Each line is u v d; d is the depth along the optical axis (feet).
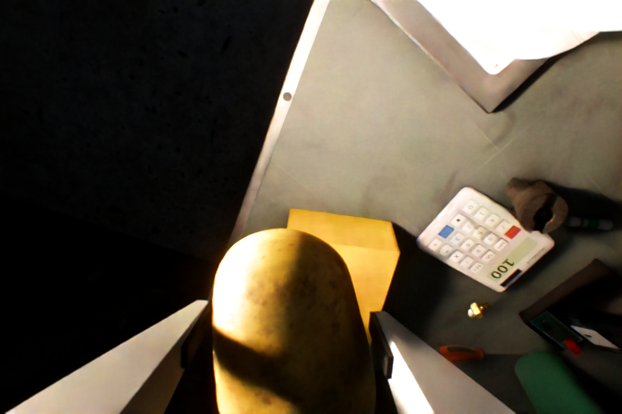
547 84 1.220
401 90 1.237
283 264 0.403
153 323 3.692
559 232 1.525
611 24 0.601
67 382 0.263
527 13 0.767
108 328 3.454
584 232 1.524
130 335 3.487
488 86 1.184
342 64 1.196
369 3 1.105
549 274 1.643
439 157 1.359
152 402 0.286
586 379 2.015
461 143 1.331
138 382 0.266
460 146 1.337
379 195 1.444
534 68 1.153
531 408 2.172
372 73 1.210
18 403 2.820
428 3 1.041
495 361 1.957
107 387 0.258
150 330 0.357
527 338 1.862
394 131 1.310
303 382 0.368
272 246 0.428
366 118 1.287
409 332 0.406
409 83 1.225
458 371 0.323
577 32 0.881
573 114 1.270
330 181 1.414
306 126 1.303
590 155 1.348
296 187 1.429
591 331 1.564
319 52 1.178
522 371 1.894
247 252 0.431
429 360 0.341
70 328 3.316
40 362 3.032
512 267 1.543
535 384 1.801
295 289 0.387
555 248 1.568
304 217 1.430
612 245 1.556
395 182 1.414
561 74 1.203
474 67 1.155
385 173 1.395
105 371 0.278
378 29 1.142
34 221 4.141
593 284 1.549
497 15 0.858
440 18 1.070
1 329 3.154
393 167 1.382
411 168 1.383
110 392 0.252
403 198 1.450
